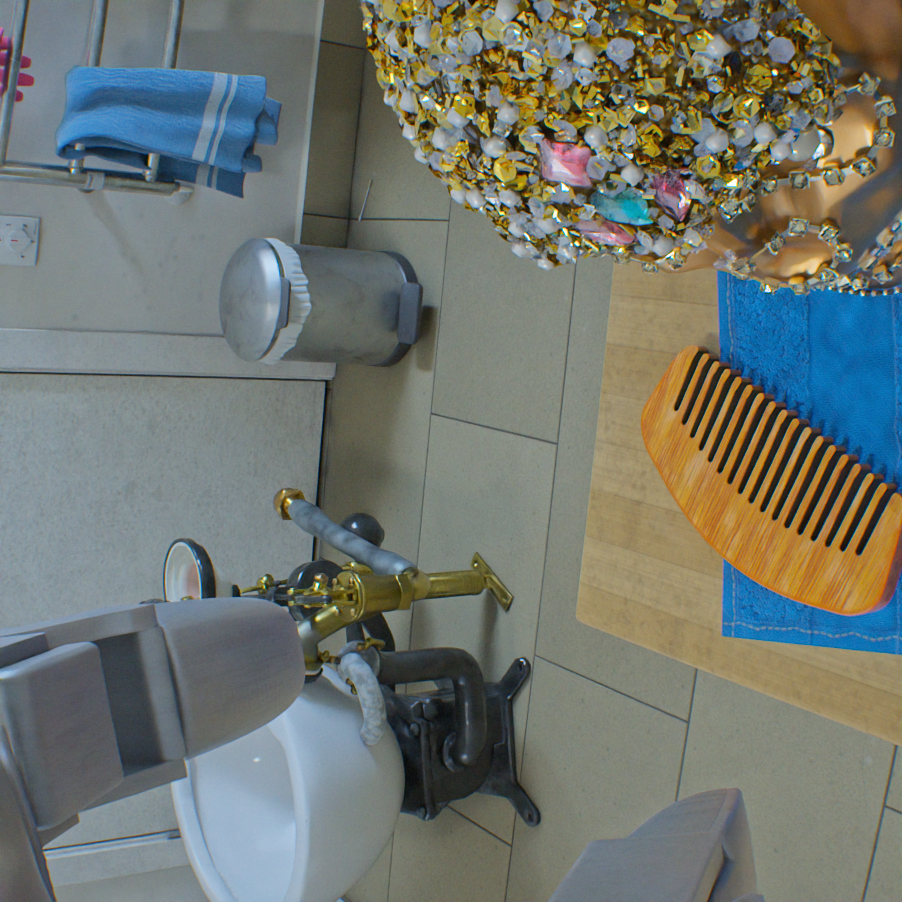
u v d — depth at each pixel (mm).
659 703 1546
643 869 114
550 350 1708
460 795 1721
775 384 406
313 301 1836
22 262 1789
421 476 1959
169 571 1733
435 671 1636
